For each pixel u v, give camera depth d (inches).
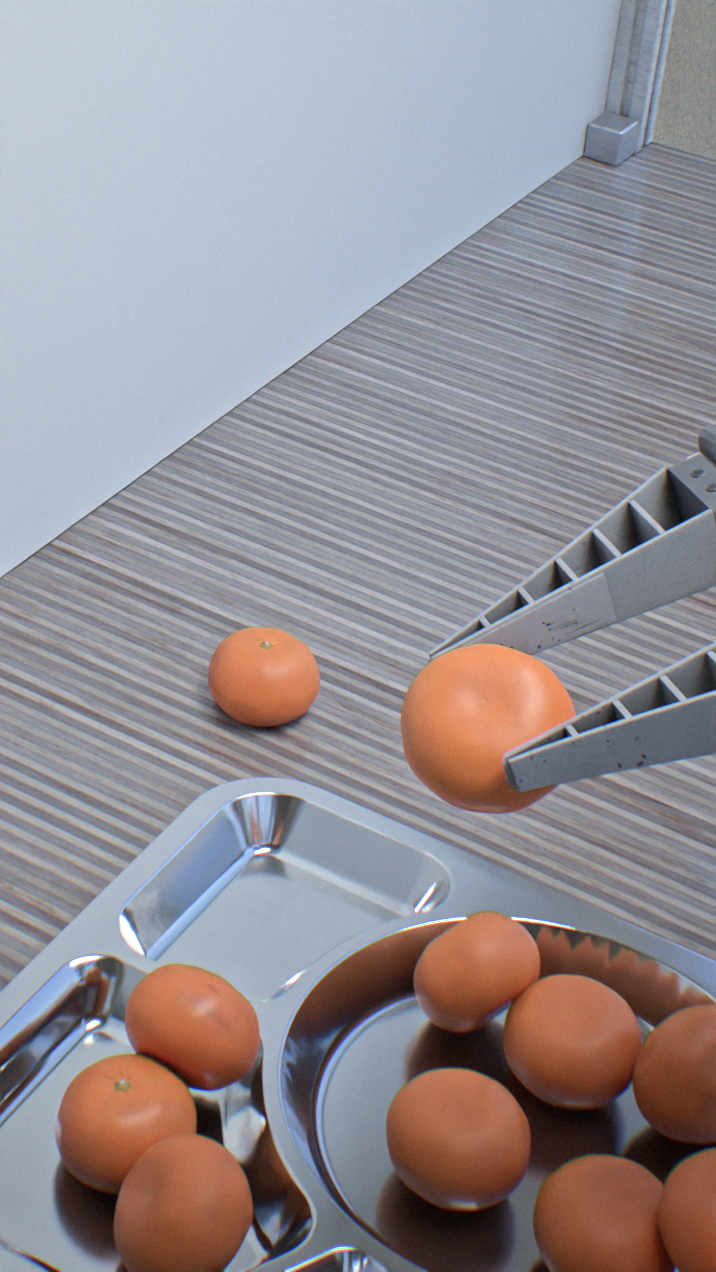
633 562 31.07
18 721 46.06
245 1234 34.49
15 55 44.67
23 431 49.07
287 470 54.57
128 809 44.05
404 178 60.87
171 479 53.92
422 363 59.32
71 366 49.87
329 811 42.93
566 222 66.84
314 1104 38.16
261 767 45.34
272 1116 36.72
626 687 48.30
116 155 48.78
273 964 40.82
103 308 50.24
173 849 41.75
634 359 60.21
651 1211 34.96
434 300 62.28
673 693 28.70
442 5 59.58
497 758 29.13
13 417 48.57
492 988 38.43
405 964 40.40
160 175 50.52
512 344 60.48
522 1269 35.79
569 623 31.11
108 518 52.37
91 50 46.80
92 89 47.26
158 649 48.35
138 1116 35.86
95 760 45.20
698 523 31.13
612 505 54.19
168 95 49.78
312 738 46.20
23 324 47.80
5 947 40.80
